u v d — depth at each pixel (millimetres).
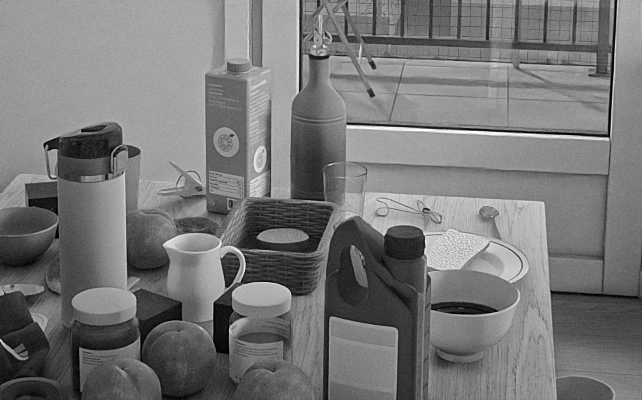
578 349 3490
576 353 3469
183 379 1656
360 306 1611
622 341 3531
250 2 3746
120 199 1802
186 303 1861
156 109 3843
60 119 3886
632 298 3767
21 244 2005
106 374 1578
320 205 2109
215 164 2219
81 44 3833
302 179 2246
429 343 1648
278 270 1945
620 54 3627
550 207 3762
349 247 1641
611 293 3761
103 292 1703
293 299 1940
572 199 3749
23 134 3910
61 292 1830
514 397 1687
